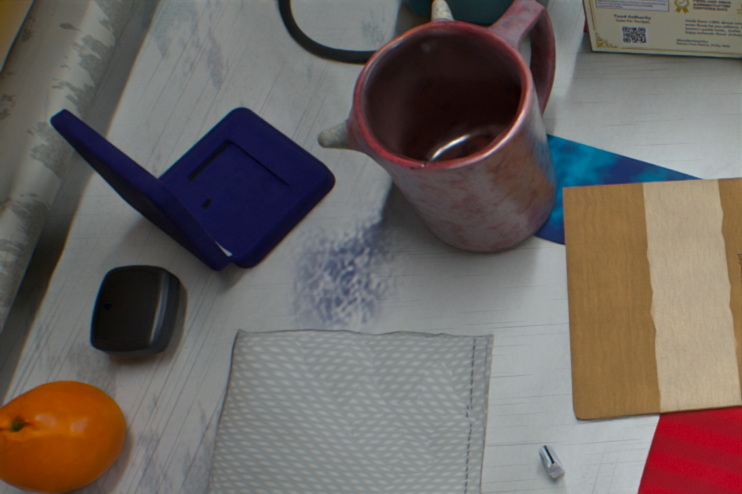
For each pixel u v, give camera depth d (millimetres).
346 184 502
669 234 496
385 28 537
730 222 501
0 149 440
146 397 457
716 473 458
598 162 513
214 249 446
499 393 467
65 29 467
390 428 454
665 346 475
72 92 468
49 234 484
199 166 489
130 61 521
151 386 459
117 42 525
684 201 503
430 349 468
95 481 442
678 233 496
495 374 470
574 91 529
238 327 472
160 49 525
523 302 484
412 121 465
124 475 444
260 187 490
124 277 453
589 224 494
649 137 522
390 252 490
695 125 526
